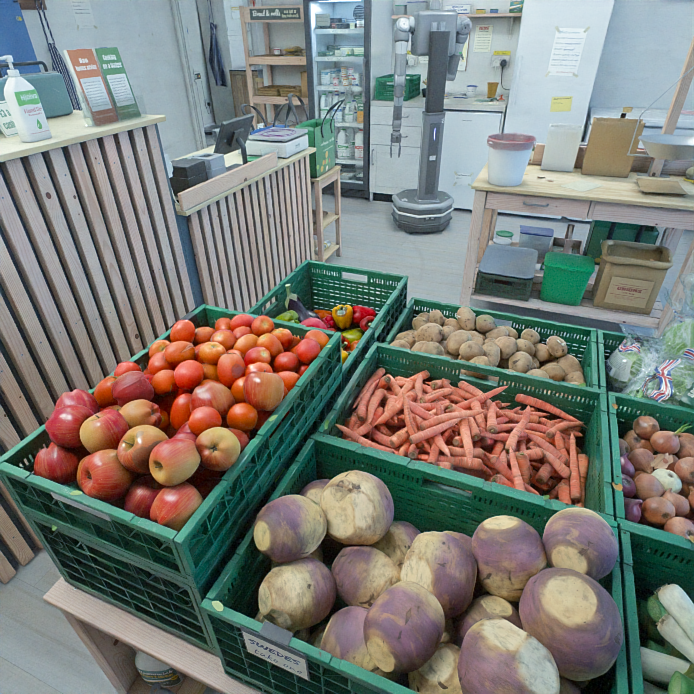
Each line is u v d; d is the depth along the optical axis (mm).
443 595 731
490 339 1484
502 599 771
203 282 2166
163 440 777
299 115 5200
